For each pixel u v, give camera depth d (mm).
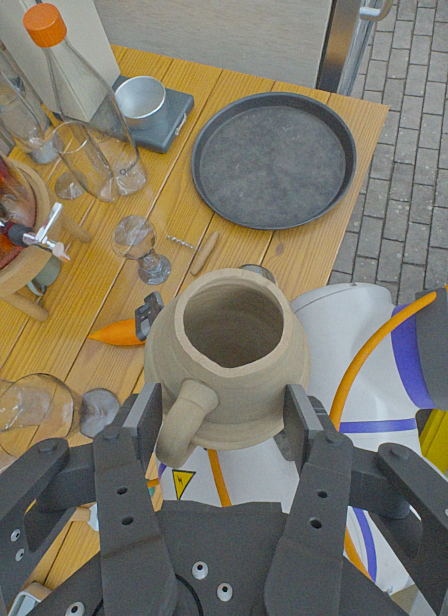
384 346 243
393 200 1405
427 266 1316
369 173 1452
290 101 621
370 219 1392
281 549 62
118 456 97
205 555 69
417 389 233
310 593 54
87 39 559
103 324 555
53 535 96
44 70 548
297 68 667
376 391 251
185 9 646
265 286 146
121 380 527
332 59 627
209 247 555
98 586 63
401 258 1334
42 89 597
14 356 555
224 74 671
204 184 603
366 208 1406
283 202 577
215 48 695
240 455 220
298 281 542
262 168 600
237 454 220
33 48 512
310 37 605
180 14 658
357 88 1573
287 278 545
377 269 1333
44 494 98
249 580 64
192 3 630
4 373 549
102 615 58
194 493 208
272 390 142
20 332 567
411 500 86
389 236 1363
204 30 669
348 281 1331
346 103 624
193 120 648
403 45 1614
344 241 1377
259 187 590
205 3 621
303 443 114
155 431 138
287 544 63
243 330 215
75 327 558
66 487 100
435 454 947
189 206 598
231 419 146
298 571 58
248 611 59
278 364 134
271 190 586
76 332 556
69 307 569
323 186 578
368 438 244
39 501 100
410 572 87
